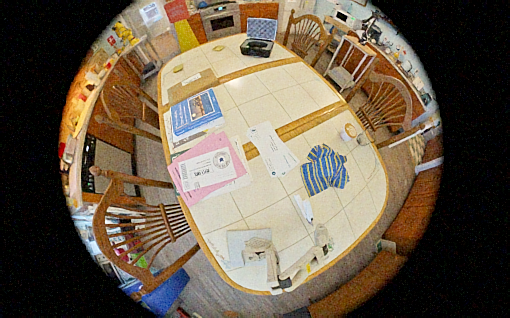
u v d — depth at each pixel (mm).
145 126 1485
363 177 478
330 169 455
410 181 1070
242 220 448
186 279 802
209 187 476
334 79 1520
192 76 658
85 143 489
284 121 573
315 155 514
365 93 1608
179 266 346
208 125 569
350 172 489
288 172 497
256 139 541
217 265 382
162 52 2263
